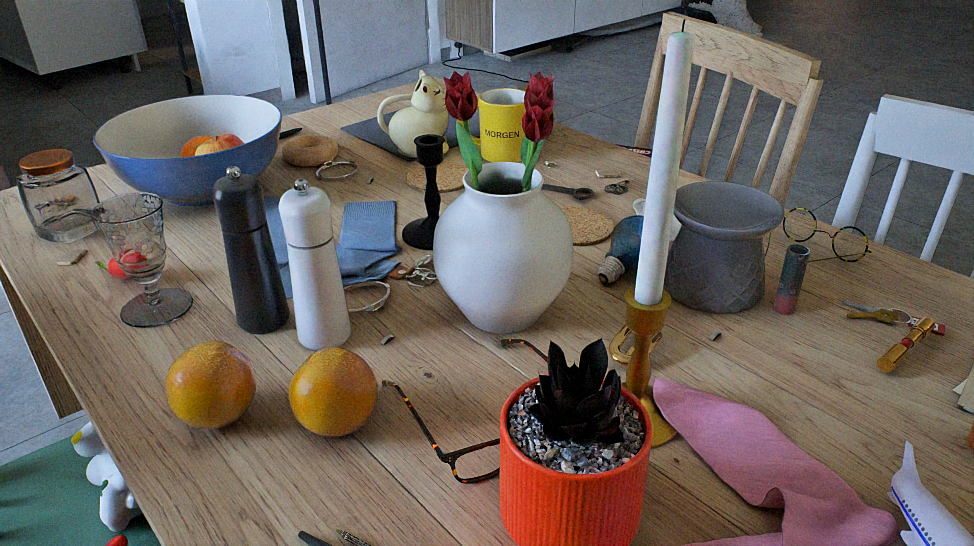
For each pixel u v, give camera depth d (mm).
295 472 618
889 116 1013
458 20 4028
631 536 538
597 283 858
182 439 652
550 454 495
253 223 722
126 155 1062
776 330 778
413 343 766
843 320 791
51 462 1028
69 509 958
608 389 468
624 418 536
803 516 551
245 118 1134
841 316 797
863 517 565
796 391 697
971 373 709
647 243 567
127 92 3800
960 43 4393
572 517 499
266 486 606
